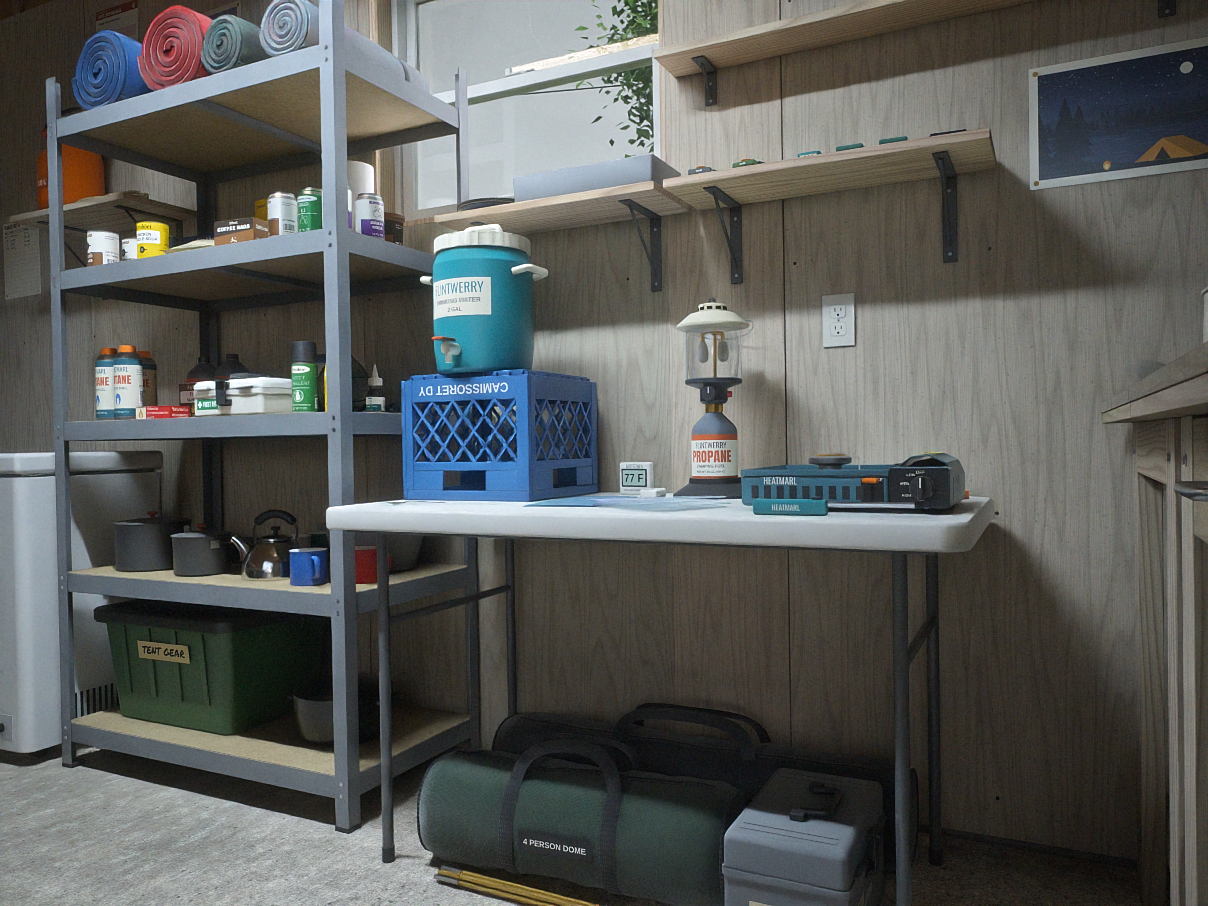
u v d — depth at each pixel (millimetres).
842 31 1889
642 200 1999
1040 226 1778
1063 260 1761
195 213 2843
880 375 1921
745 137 2045
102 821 2034
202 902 1663
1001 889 1660
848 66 1939
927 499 1413
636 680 2193
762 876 1413
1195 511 945
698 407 2108
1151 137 1690
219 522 2816
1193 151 1660
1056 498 1774
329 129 1933
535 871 1689
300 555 2074
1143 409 944
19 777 2317
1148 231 1696
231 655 2229
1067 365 1761
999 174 1809
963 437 1849
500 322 1922
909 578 1902
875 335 1924
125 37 2319
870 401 1931
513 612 2230
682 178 1882
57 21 3159
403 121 2387
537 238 2296
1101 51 1725
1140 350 1705
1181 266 1673
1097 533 1743
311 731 2152
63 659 2382
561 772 1750
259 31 2034
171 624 2256
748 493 1545
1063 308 1762
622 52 2278
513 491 1891
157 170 2660
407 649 2509
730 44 1942
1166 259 1684
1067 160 1753
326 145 1937
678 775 1872
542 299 2293
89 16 3080
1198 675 967
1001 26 1803
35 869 1806
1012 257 1802
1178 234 1674
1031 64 1780
